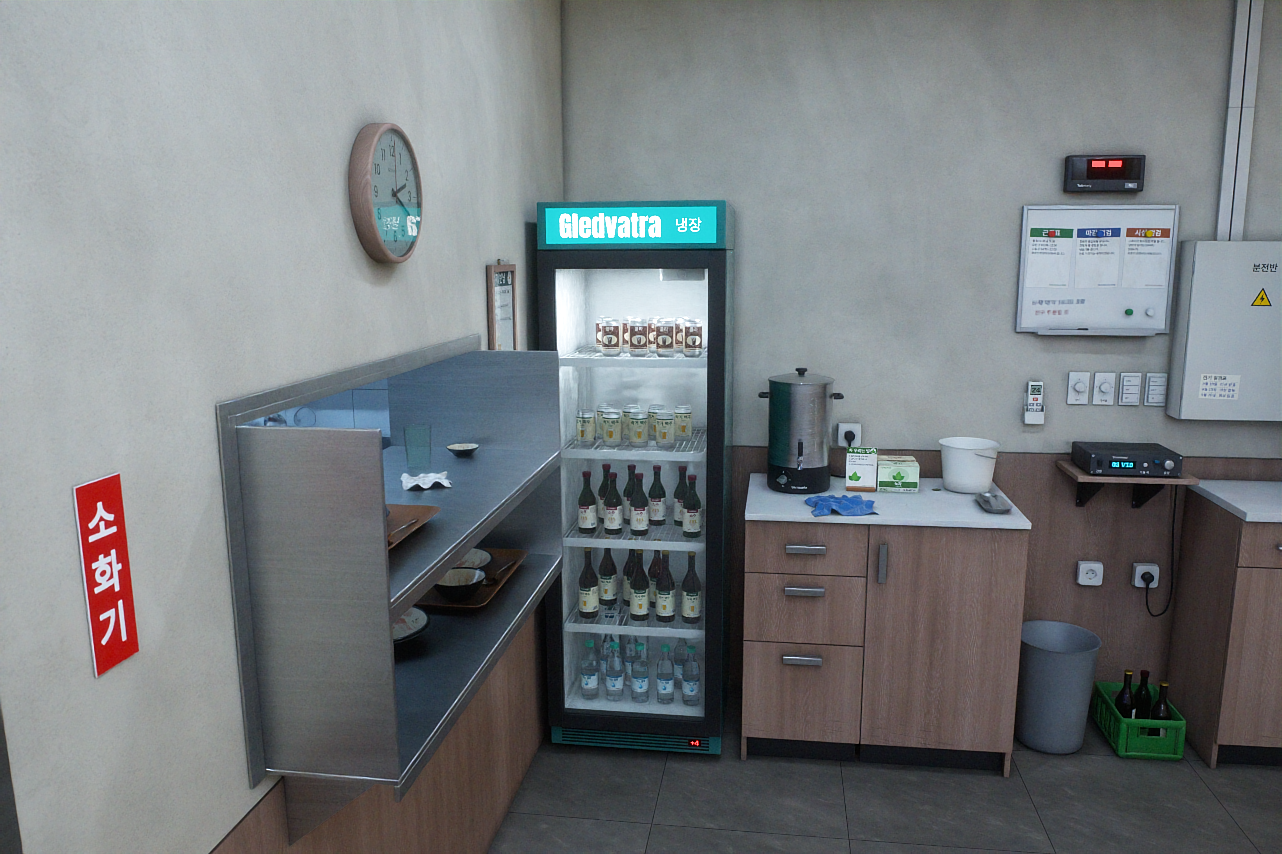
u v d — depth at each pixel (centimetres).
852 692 313.6
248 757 147.3
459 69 238.0
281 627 147.0
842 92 335.7
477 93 252.5
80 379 110.3
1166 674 355.3
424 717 169.3
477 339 255.5
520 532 261.4
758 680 317.5
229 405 140.1
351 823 185.0
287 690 148.8
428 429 260.0
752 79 339.2
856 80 334.3
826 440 330.4
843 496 322.1
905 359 348.8
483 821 271.1
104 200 113.6
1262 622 304.0
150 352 122.8
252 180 145.8
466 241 246.6
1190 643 335.1
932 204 338.0
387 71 194.7
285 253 156.2
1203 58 317.0
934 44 328.5
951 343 345.5
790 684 316.2
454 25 233.6
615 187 352.9
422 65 213.6
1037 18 322.3
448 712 171.4
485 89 259.2
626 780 313.5
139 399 120.9
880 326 348.0
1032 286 336.7
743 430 362.1
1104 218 329.4
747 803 299.9
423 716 169.7
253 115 145.6
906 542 302.2
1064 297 335.9
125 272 117.7
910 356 348.4
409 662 192.3
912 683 310.1
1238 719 310.6
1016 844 277.3
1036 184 331.8
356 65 180.5
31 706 103.6
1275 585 301.4
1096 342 338.1
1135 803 297.2
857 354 351.0
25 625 102.6
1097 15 319.5
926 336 346.3
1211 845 275.1
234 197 141.1
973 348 344.7
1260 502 308.6
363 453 139.9
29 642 103.2
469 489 213.5
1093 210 329.5
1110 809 294.2
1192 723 331.5
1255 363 319.9
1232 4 312.9
